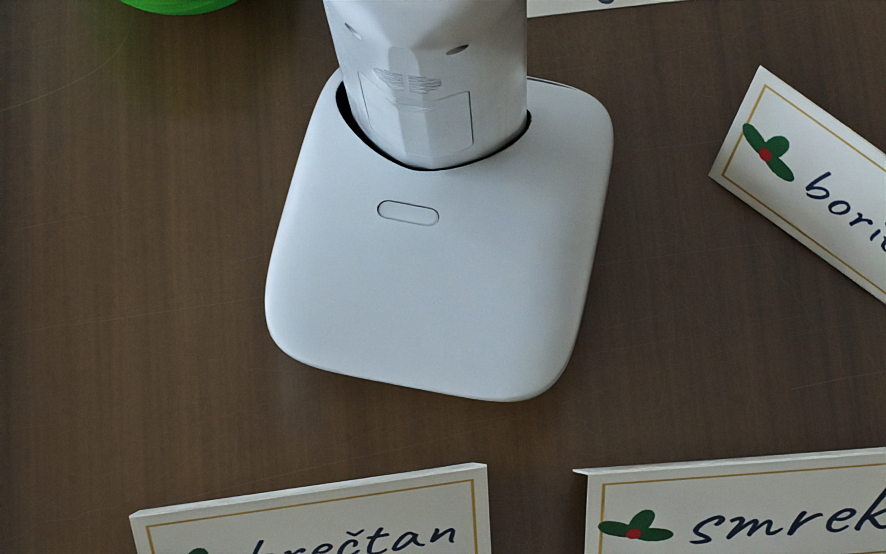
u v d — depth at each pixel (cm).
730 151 69.5
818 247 69.4
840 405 67.9
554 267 65.0
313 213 65.6
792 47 72.3
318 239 65.2
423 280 64.7
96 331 68.5
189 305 68.9
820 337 68.7
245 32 72.3
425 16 55.0
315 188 66.0
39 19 72.5
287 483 66.8
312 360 64.6
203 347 68.4
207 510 62.1
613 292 69.2
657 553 65.0
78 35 72.2
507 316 64.4
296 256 65.1
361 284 64.7
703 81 71.8
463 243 65.1
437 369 64.3
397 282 64.7
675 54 72.2
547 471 67.1
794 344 68.6
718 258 69.6
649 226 70.0
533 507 66.6
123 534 66.2
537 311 64.5
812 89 71.8
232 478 66.9
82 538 66.2
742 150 69.2
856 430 67.6
